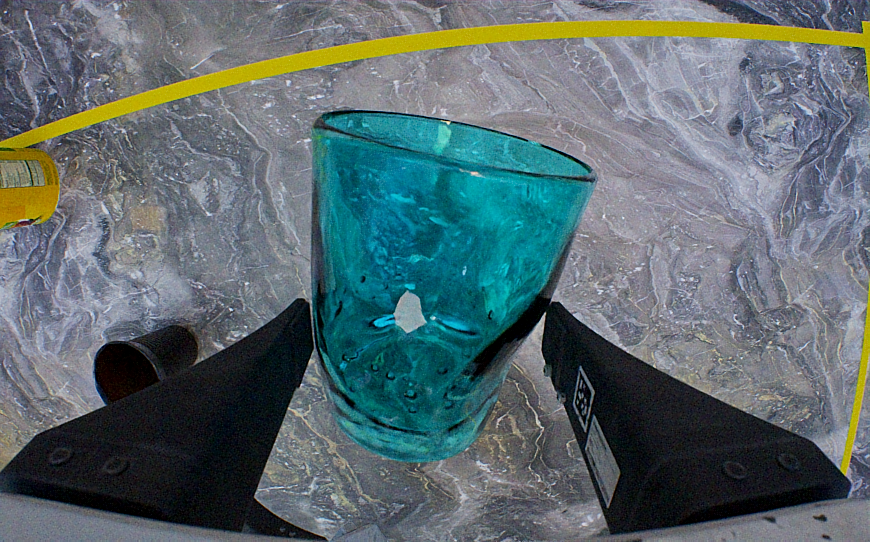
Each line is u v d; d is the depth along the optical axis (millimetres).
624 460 84
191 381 92
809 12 338
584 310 397
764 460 69
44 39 334
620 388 95
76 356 402
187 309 393
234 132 361
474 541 450
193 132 360
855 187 375
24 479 58
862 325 407
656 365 410
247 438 92
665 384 96
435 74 354
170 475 65
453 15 344
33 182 329
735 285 395
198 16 338
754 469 67
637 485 77
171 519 60
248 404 94
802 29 342
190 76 349
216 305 392
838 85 353
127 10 333
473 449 425
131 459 66
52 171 354
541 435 423
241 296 391
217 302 392
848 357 415
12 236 374
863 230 384
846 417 432
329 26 344
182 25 339
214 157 365
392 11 342
